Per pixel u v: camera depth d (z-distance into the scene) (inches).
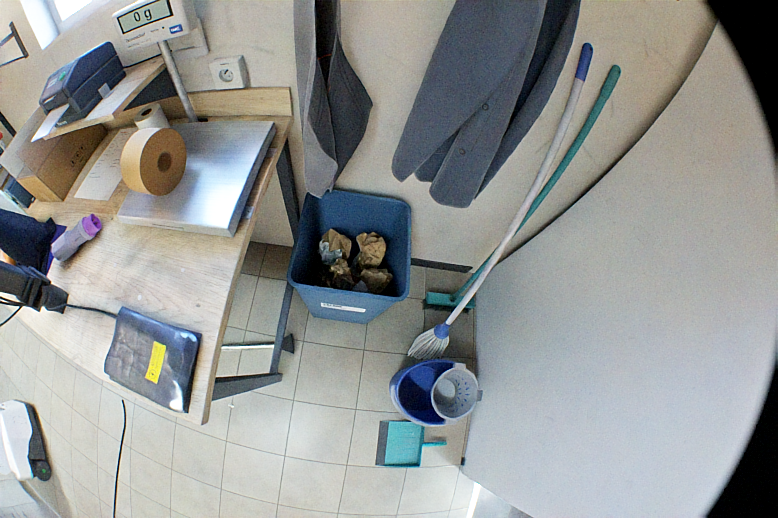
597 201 20.88
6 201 12.07
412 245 48.16
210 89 21.98
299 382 45.28
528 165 24.70
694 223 6.86
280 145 22.80
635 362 12.41
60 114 10.88
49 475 22.66
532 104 12.72
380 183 33.75
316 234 43.47
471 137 17.12
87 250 17.50
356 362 47.17
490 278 47.50
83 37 11.73
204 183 18.11
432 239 44.94
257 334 48.65
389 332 49.66
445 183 22.48
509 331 37.73
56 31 10.19
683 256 8.34
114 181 20.81
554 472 16.92
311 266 43.71
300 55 16.28
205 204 17.30
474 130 16.47
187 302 16.25
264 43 17.29
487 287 48.18
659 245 11.51
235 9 13.88
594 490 9.76
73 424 34.29
